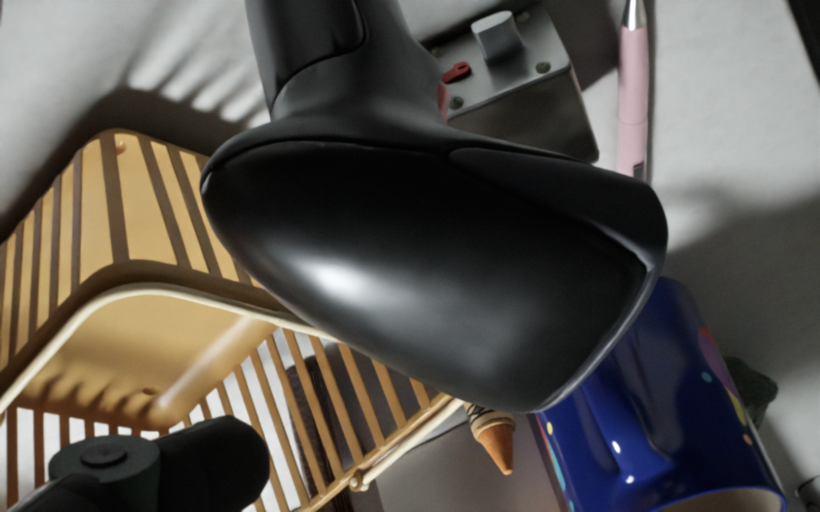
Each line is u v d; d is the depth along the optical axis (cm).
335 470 48.0
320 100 29.6
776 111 50.4
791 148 52.4
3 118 41.2
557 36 42.0
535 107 42.3
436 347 29.4
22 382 37.7
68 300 36.8
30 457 56.2
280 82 31.1
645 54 44.8
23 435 54.9
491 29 41.0
